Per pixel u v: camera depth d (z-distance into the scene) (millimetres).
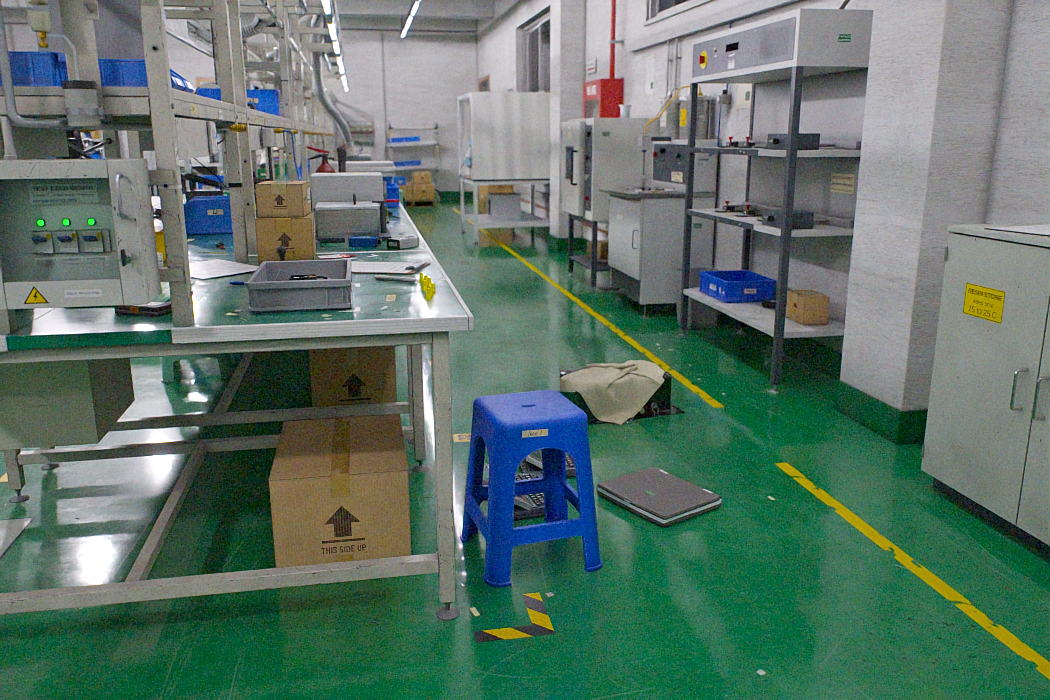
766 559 2472
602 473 3106
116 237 1689
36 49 14839
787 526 2679
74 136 2988
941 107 3082
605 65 8003
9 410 2379
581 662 1992
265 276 2290
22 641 2084
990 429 2615
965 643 2060
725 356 4742
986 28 3041
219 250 3137
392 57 15961
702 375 4369
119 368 2689
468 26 15996
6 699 1868
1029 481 2469
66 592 1984
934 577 2366
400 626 2141
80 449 2895
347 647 2054
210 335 1868
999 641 2067
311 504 2338
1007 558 2472
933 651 2028
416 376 3040
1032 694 1871
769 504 2839
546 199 10650
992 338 2588
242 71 2970
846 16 3686
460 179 10656
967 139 3131
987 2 3019
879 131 3409
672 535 2622
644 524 2697
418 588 2321
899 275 3327
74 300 1702
